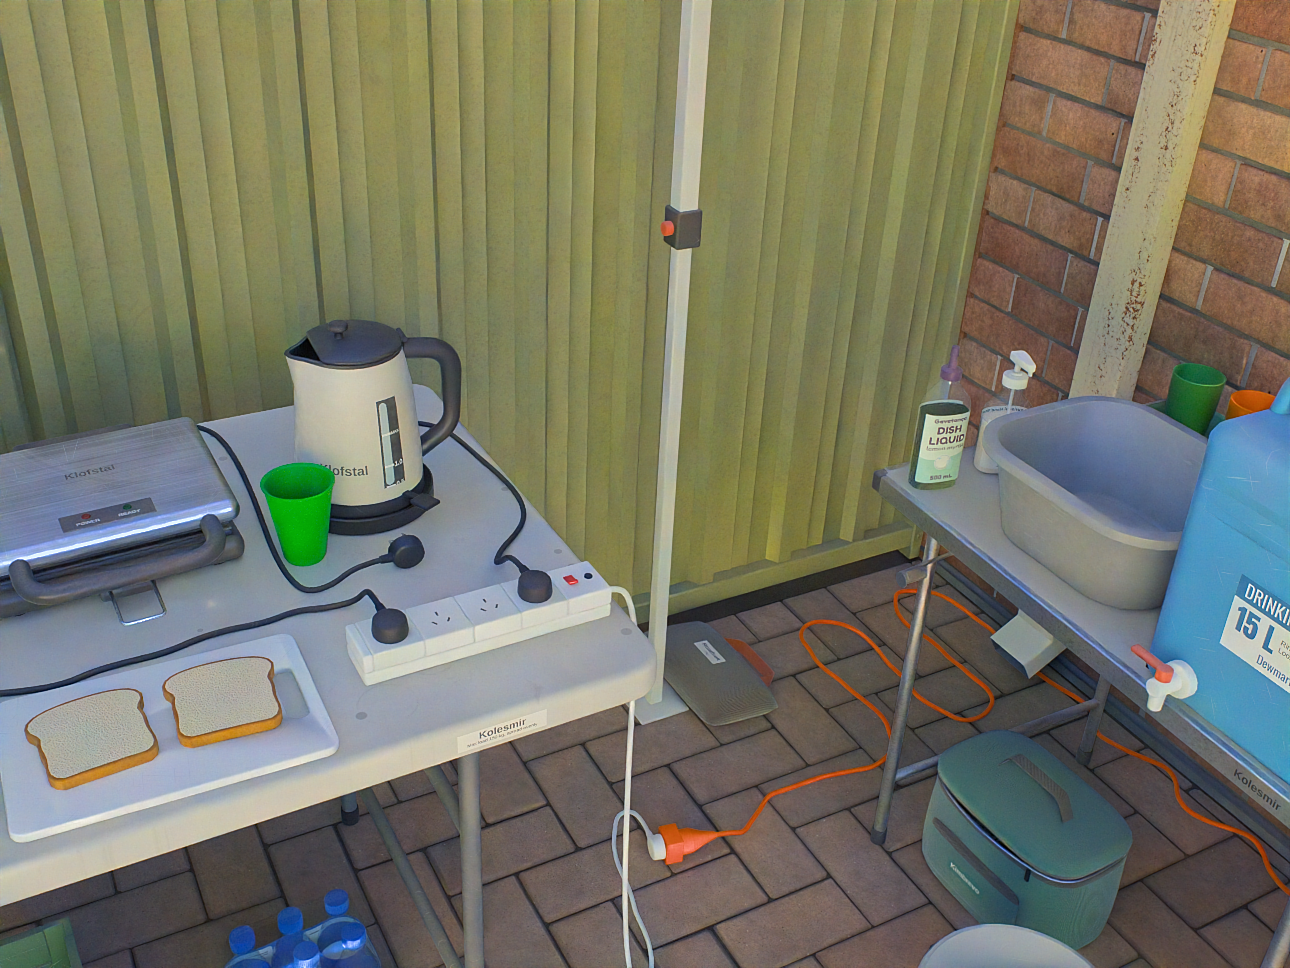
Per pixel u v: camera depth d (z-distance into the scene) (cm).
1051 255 243.6
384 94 193.9
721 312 239.9
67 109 174.7
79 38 171.4
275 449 180.4
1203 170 210.4
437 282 210.5
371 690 138.6
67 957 170.6
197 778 125.2
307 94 188.6
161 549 151.2
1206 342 216.7
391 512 164.7
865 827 226.9
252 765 127.0
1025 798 202.9
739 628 272.8
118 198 183.1
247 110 185.8
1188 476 175.8
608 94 211.1
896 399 275.6
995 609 278.1
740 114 221.6
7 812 120.5
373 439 159.0
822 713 251.2
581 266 224.0
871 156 242.0
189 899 206.7
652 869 216.1
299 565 157.0
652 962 199.5
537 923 205.8
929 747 245.0
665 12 209.0
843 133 236.7
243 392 205.5
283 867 213.3
